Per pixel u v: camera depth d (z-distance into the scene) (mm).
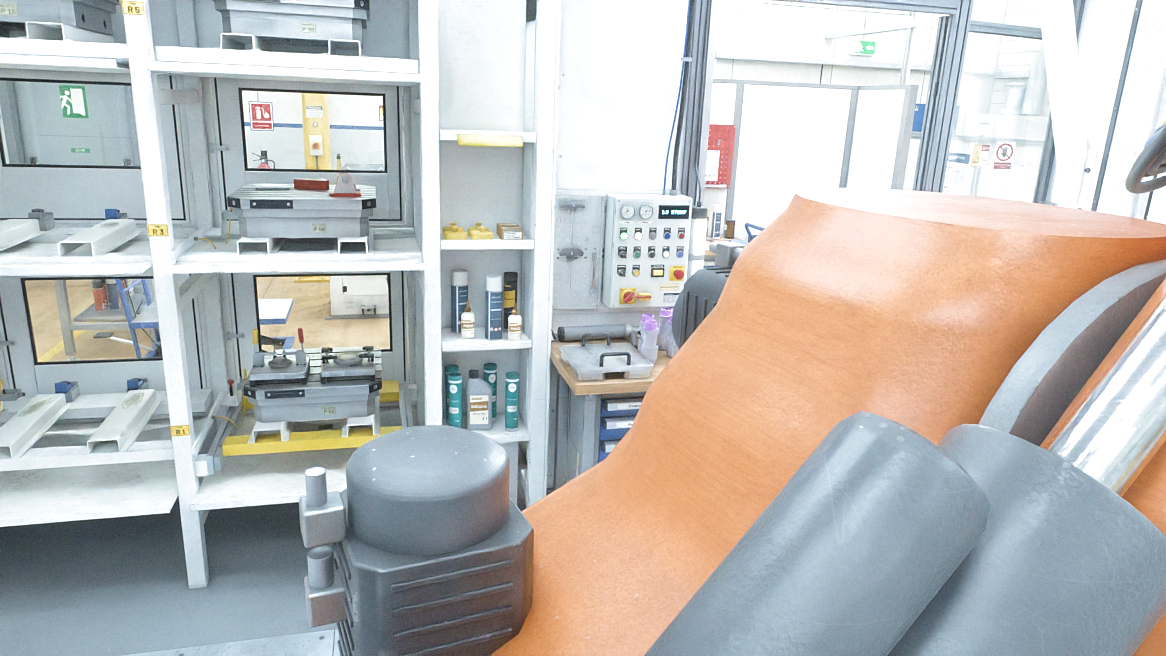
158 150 2456
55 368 3248
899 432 475
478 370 3184
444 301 3069
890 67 9101
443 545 845
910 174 7617
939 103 3360
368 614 832
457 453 897
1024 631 496
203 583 2884
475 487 850
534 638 891
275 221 2741
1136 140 3295
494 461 897
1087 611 496
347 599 885
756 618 455
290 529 3295
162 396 3268
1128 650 514
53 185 3063
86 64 2243
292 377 2907
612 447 2788
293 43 2949
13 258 2508
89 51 2405
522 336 3029
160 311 2588
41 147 7407
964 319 804
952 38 3276
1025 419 739
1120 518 503
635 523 972
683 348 1117
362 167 6498
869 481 465
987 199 1159
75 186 3083
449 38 2808
